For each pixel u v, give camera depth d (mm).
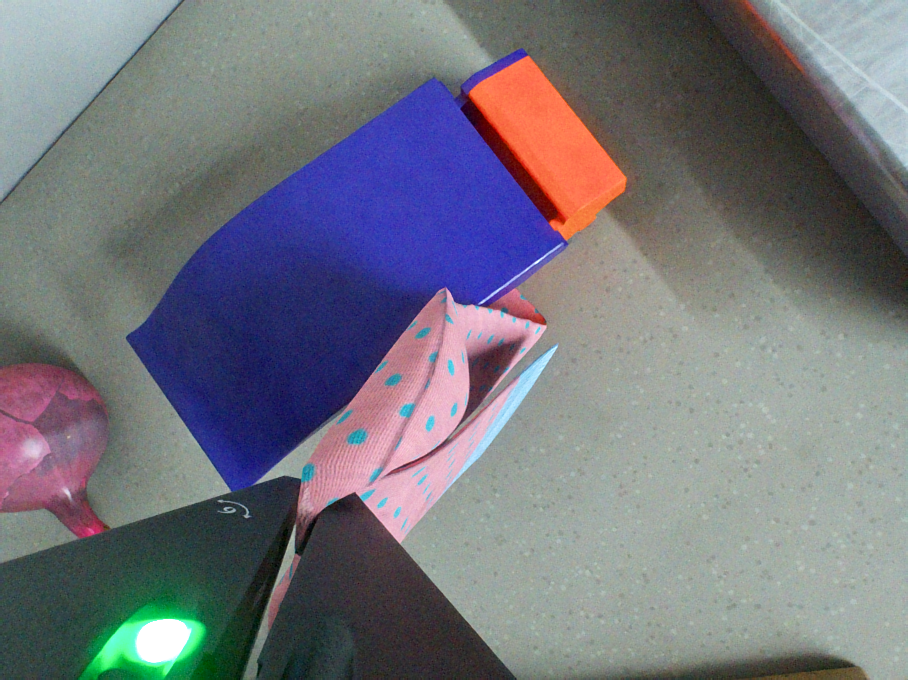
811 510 259
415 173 216
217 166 315
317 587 88
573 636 289
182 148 319
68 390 305
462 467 210
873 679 259
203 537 94
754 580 267
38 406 292
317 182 215
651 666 281
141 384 338
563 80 269
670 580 276
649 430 273
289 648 75
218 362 226
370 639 80
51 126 331
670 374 269
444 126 218
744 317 259
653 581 278
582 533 284
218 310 219
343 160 216
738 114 254
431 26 282
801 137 249
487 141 253
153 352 240
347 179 215
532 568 291
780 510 262
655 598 278
